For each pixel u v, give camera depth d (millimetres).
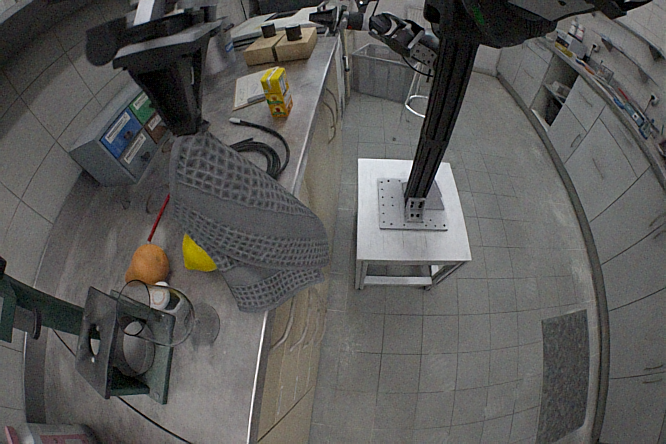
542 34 129
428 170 610
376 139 1655
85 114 397
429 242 737
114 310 198
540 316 909
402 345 990
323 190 785
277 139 453
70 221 401
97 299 206
